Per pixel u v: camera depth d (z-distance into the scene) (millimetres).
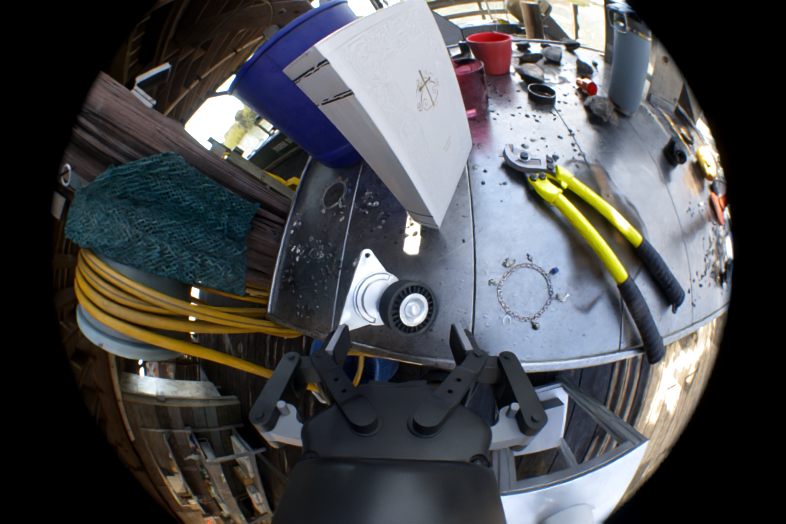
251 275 449
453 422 60
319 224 365
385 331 241
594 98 139
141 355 99
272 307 363
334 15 128
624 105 104
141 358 97
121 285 87
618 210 135
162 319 151
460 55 348
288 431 57
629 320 100
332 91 86
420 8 79
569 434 450
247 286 516
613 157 144
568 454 277
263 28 1713
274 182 1405
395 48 89
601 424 175
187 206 220
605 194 150
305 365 103
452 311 213
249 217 355
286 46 134
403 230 274
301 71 73
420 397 77
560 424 404
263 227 398
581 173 174
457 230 240
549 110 215
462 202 248
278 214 450
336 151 335
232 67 2447
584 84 156
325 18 124
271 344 1653
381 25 71
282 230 445
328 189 389
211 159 267
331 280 307
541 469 415
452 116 184
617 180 139
